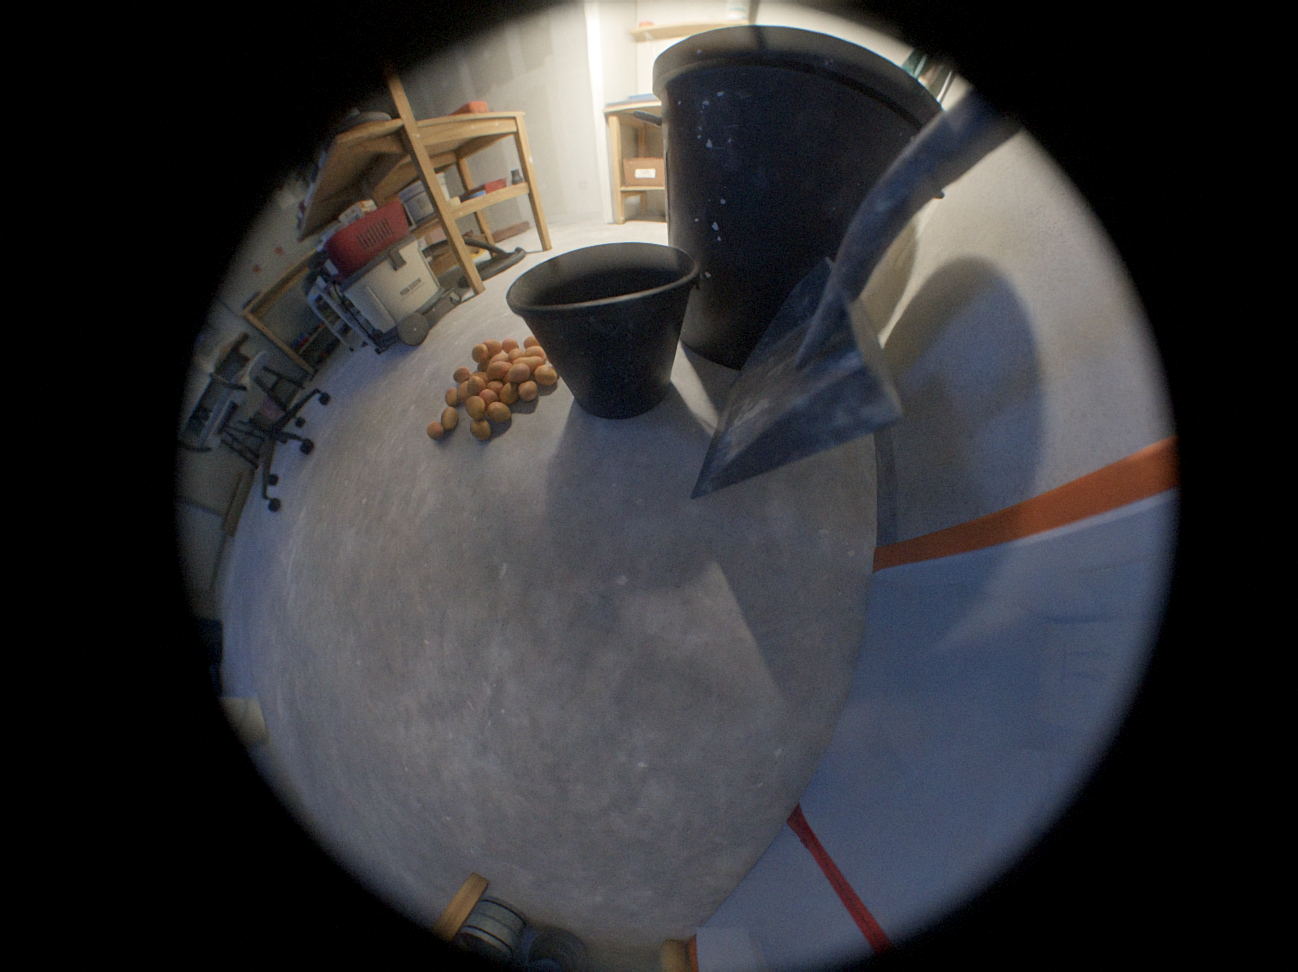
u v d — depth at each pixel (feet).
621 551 1.172
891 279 1.341
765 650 1.021
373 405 1.514
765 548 1.210
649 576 1.135
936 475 0.873
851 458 1.453
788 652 1.017
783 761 0.777
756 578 1.152
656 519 1.240
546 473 1.301
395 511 1.134
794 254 0.780
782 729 0.857
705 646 1.025
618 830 0.569
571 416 1.451
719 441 1.263
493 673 0.881
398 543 1.058
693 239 0.919
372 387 1.635
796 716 0.882
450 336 1.886
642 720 0.873
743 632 1.054
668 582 1.130
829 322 0.559
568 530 1.193
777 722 0.874
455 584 1.028
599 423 1.438
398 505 1.152
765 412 0.945
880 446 1.438
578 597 1.077
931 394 0.960
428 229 1.470
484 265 2.717
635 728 0.853
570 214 4.101
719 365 1.682
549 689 0.892
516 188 1.598
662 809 0.655
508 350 1.577
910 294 1.101
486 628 0.967
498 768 0.650
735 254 0.883
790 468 1.390
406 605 0.926
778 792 0.691
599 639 1.011
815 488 1.351
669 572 1.147
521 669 0.913
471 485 1.248
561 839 0.487
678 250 0.902
